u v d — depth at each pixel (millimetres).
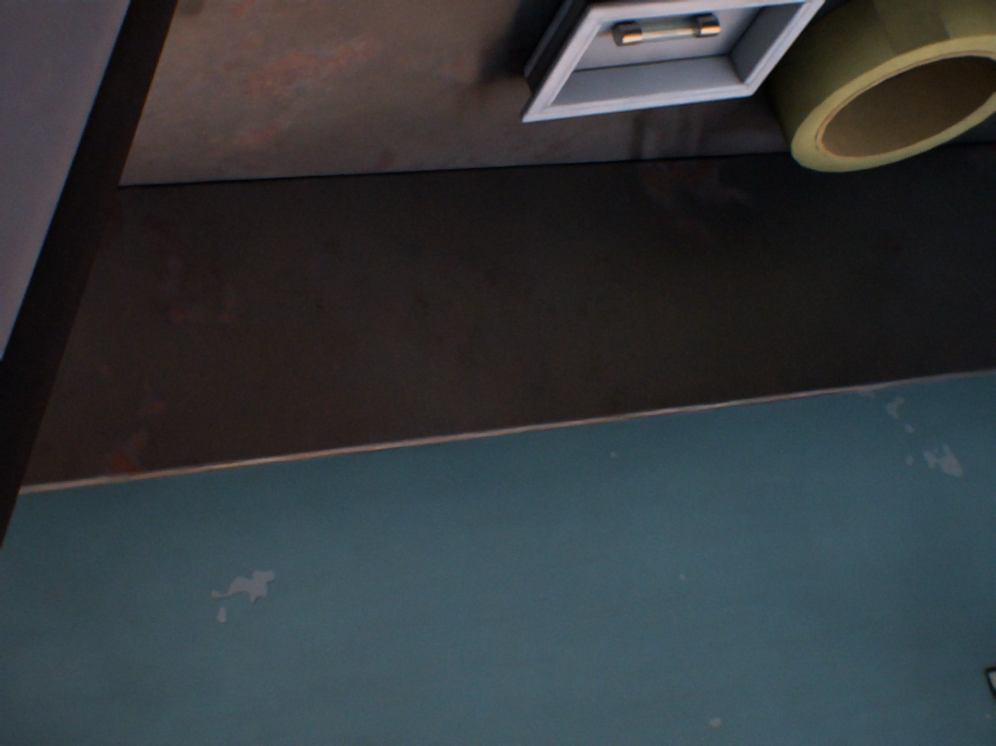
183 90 610
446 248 689
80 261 60
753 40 669
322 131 657
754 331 729
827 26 687
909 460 780
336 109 647
